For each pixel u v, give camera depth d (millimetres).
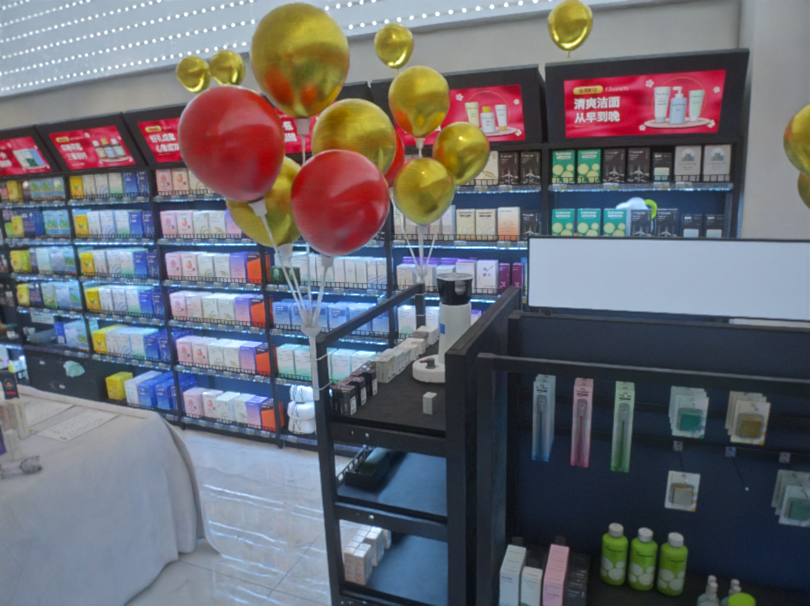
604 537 1492
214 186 1120
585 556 1611
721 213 2858
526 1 3021
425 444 1327
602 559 1502
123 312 4183
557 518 1641
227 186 1114
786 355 1321
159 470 2557
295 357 3656
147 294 4033
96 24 4165
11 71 4615
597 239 1438
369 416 1421
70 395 4592
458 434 1278
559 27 2426
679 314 1402
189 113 1063
